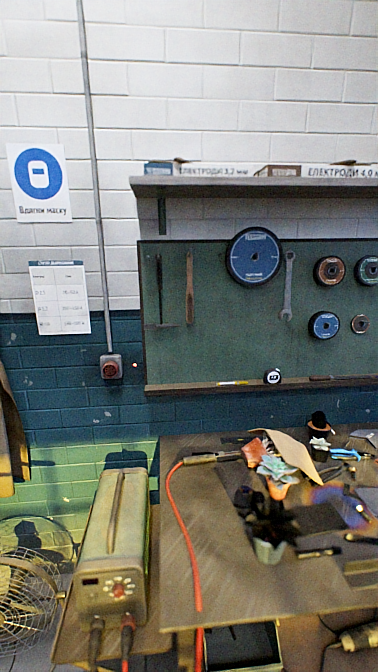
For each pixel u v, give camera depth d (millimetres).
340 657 1079
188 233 1173
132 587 864
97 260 1170
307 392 1424
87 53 989
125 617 889
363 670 1045
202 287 1208
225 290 1220
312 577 776
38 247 1140
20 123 1024
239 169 970
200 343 1274
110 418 1367
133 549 895
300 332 1302
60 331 1231
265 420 1447
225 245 1170
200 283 1203
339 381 1283
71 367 1284
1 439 1209
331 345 1334
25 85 996
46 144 1044
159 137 1072
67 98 1016
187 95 1046
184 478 1119
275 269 1185
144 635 898
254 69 1043
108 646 874
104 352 1278
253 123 1089
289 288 1198
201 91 1047
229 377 1331
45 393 1305
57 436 1369
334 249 1214
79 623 929
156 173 949
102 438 1392
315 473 1094
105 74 1007
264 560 808
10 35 957
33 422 1337
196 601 719
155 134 1069
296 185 935
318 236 1223
